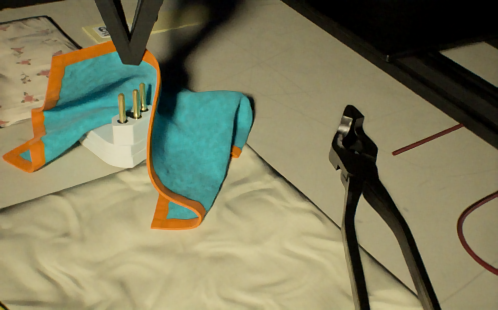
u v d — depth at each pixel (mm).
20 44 512
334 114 488
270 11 642
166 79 508
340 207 396
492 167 449
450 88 490
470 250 370
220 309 320
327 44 591
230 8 639
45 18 563
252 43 577
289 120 475
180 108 446
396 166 439
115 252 346
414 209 401
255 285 335
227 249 355
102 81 400
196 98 438
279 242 363
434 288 347
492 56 603
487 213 405
